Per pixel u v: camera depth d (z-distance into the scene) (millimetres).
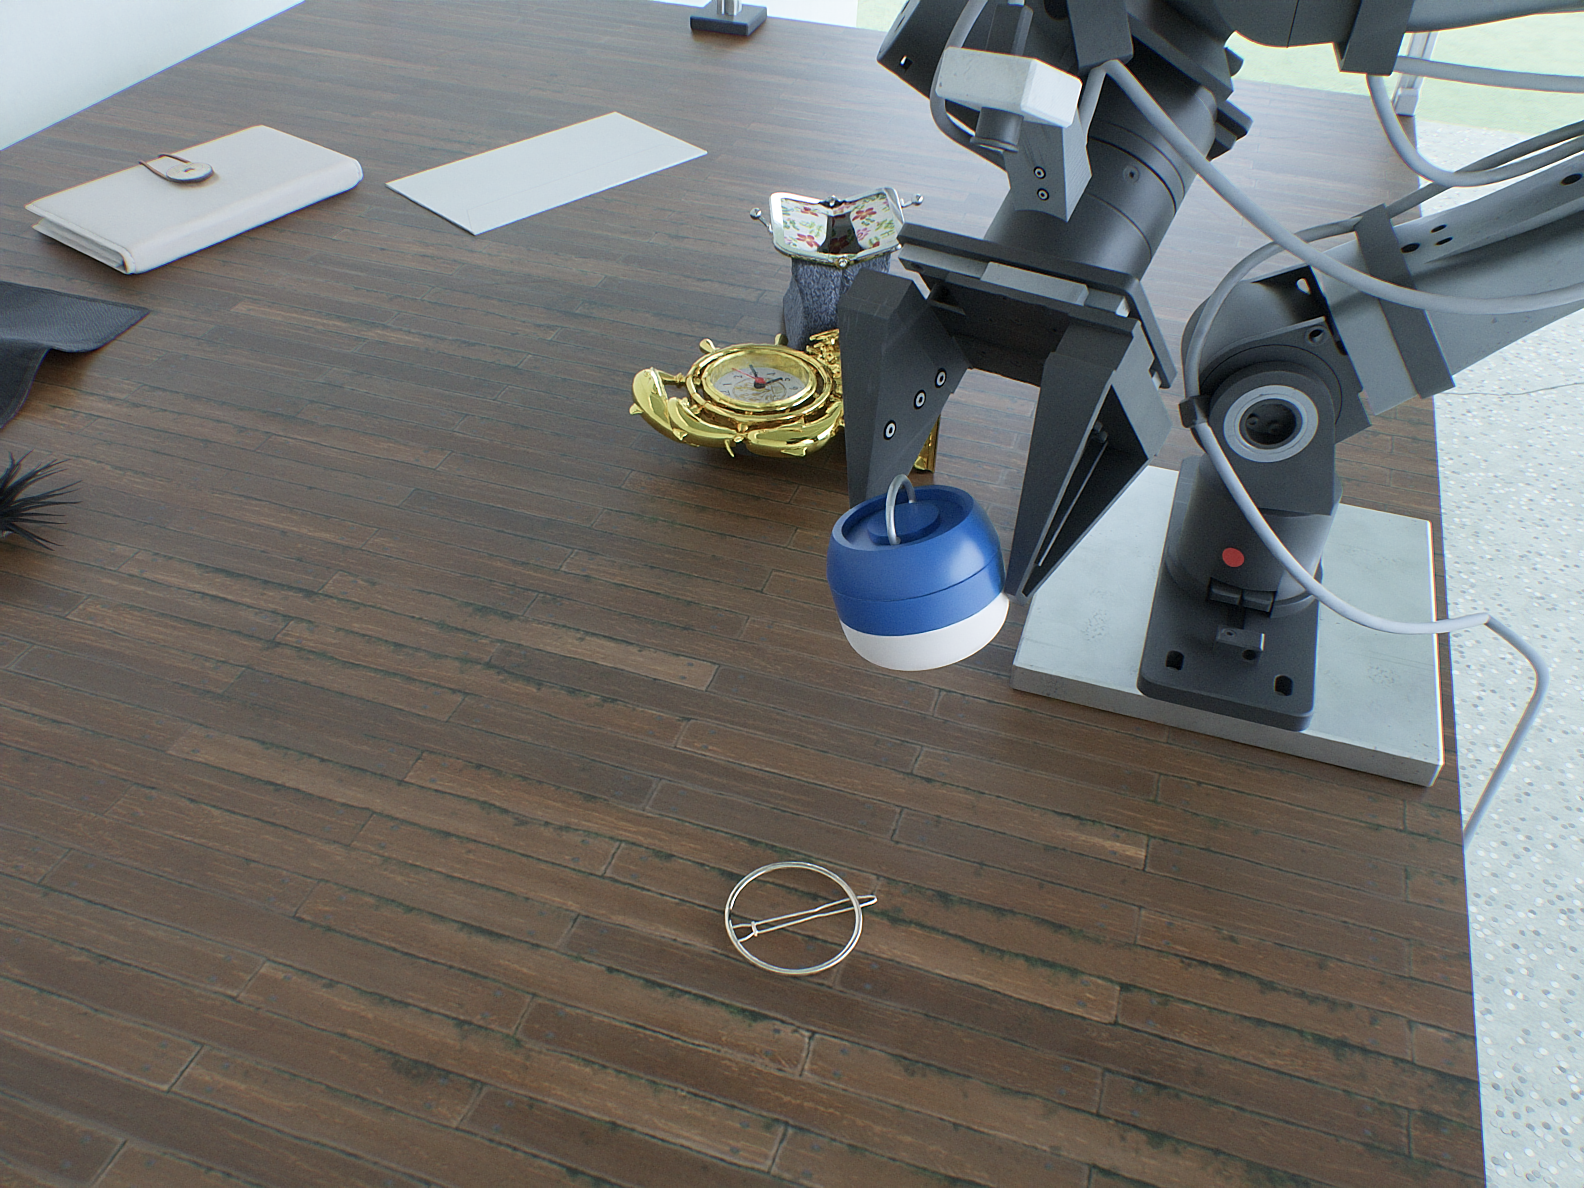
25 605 664
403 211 1014
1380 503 763
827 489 758
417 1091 475
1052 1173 459
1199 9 543
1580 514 2353
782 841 565
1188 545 652
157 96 1174
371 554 702
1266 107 1232
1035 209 517
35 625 653
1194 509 642
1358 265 568
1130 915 542
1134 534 706
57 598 669
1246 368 568
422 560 700
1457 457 2478
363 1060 484
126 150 1085
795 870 554
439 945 521
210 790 577
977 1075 486
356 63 1250
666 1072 483
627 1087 479
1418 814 587
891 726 618
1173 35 513
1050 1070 488
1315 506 595
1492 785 682
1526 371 2725
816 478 766
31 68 1308
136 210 951
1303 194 1086
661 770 594
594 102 1193
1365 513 726
